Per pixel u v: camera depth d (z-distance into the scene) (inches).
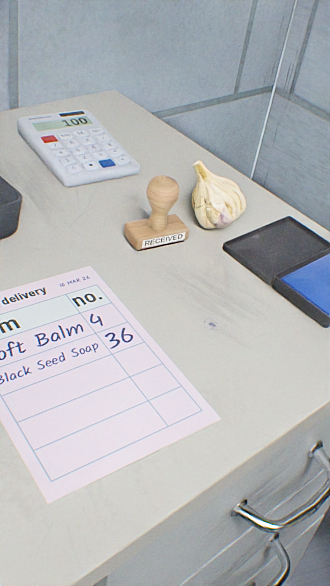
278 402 20.61
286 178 50.15
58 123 31.64
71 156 29.67
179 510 17.31
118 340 21.64
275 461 22.57
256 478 22.20
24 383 19.63
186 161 32.09
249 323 23.36
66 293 23.08
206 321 23.10
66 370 20.27
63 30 33.41
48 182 28.72
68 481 17.26
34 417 18.71
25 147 30.83
